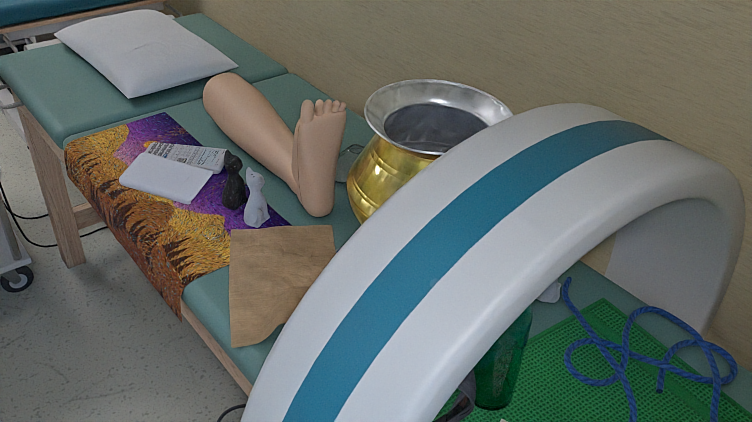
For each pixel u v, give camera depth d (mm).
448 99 1252
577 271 1236
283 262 1219
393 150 1136
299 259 1221
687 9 1103
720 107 1117
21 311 2063
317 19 1937
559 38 1316
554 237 699
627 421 977
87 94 1690
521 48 1398
